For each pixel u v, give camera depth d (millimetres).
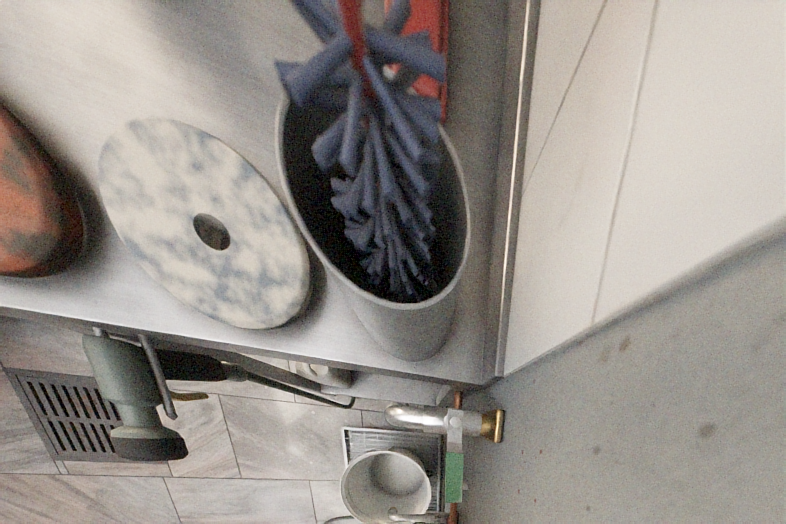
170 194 177
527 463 206
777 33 55
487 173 244
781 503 59
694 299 78
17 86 159
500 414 258
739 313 67
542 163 167
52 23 156
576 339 134
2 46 153
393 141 95
